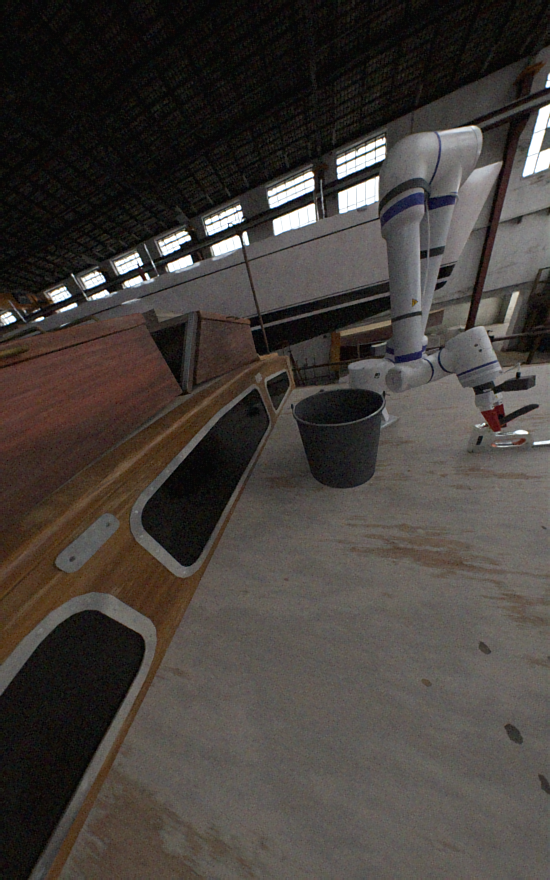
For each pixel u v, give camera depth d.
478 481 0.598
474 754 0.262
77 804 0.276
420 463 0.708
